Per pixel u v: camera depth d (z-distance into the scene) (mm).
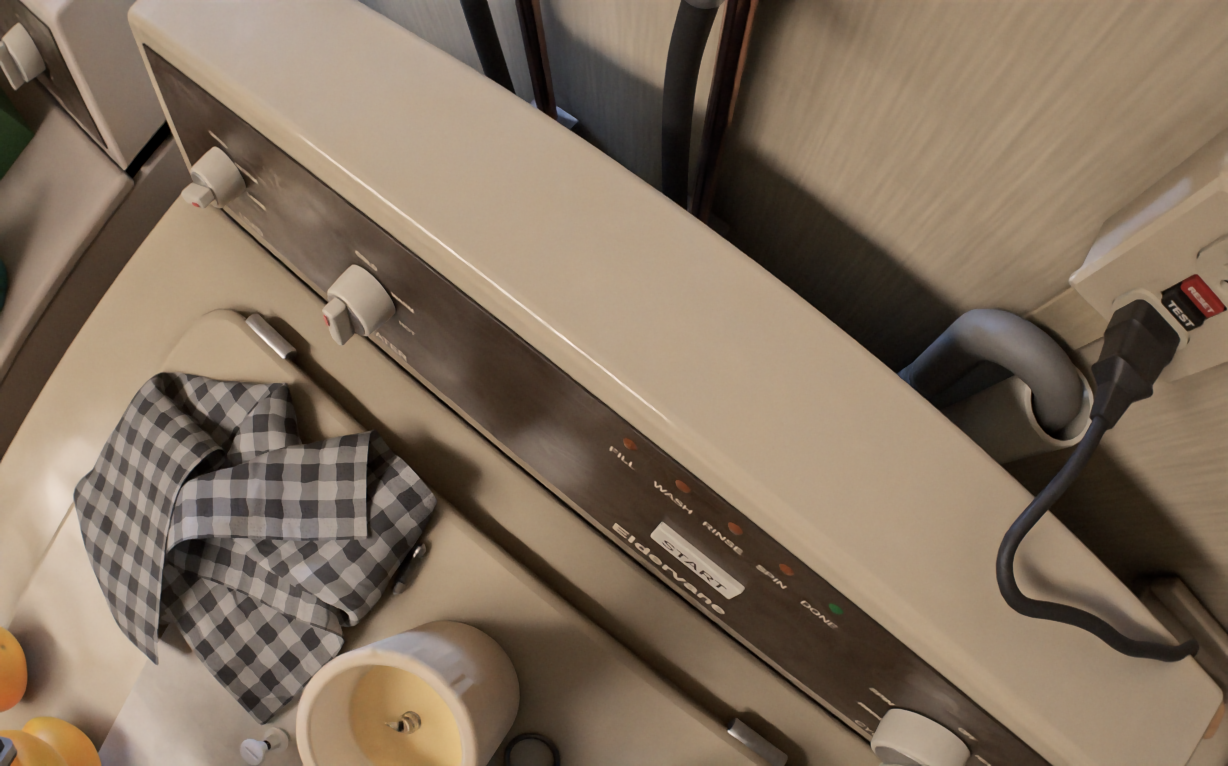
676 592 447
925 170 358
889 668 315
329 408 443
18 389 519
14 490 461
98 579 411
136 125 472
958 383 514
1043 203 308
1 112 456
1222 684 480
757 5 317
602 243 300
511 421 398
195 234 484
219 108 339
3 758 255
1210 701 263
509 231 301
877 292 508
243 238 482
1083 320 344
